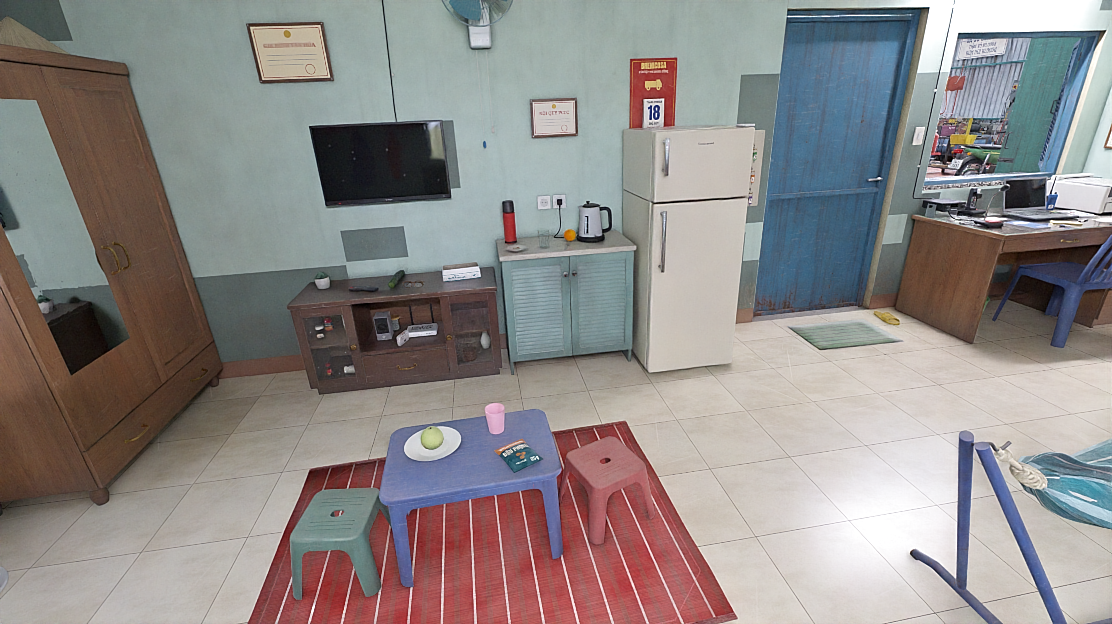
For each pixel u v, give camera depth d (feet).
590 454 6.636
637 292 10.154
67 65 7.111
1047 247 10.174
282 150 9.334
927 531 6.177
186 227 9.548
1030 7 10.635
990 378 9.461
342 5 8.661
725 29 9.814
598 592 5.577
